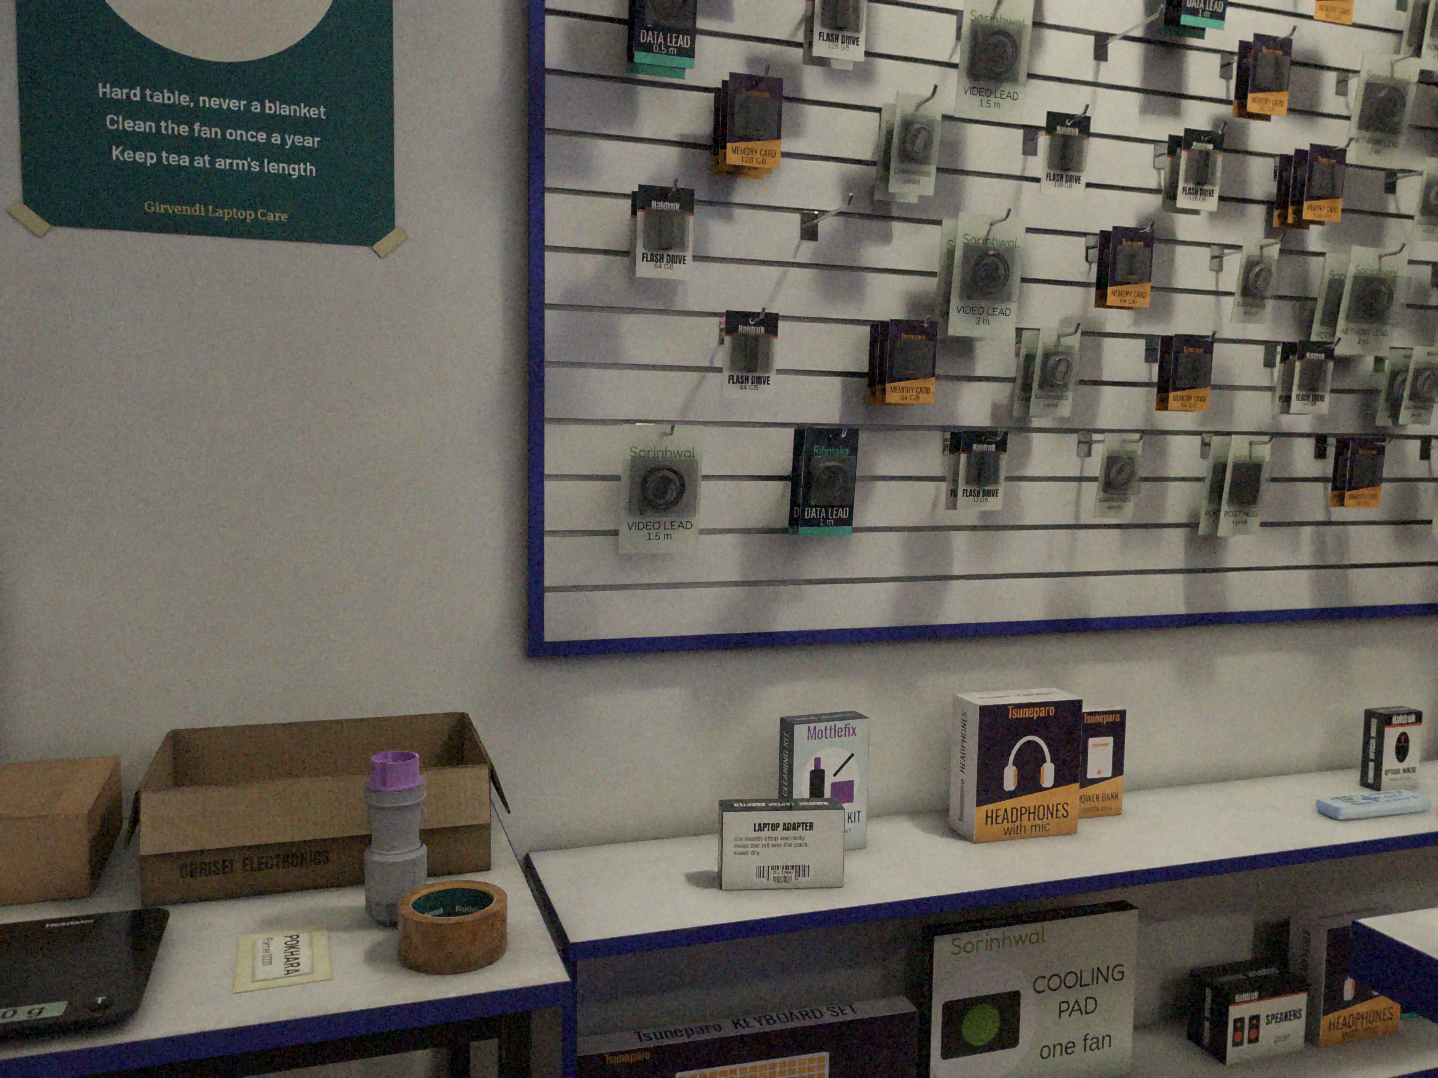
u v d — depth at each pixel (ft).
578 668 5.237
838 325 5.430
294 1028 3.072
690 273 4.881
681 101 5.098
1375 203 6.406
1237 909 6.573
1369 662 6.771
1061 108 5.716
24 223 4.386
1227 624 6.409
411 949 3.358
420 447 4.931
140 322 4.547
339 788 3.919
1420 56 6.253
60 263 4.441
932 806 5.898
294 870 3.915
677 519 4.977
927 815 5.824
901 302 5.525
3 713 4.508
